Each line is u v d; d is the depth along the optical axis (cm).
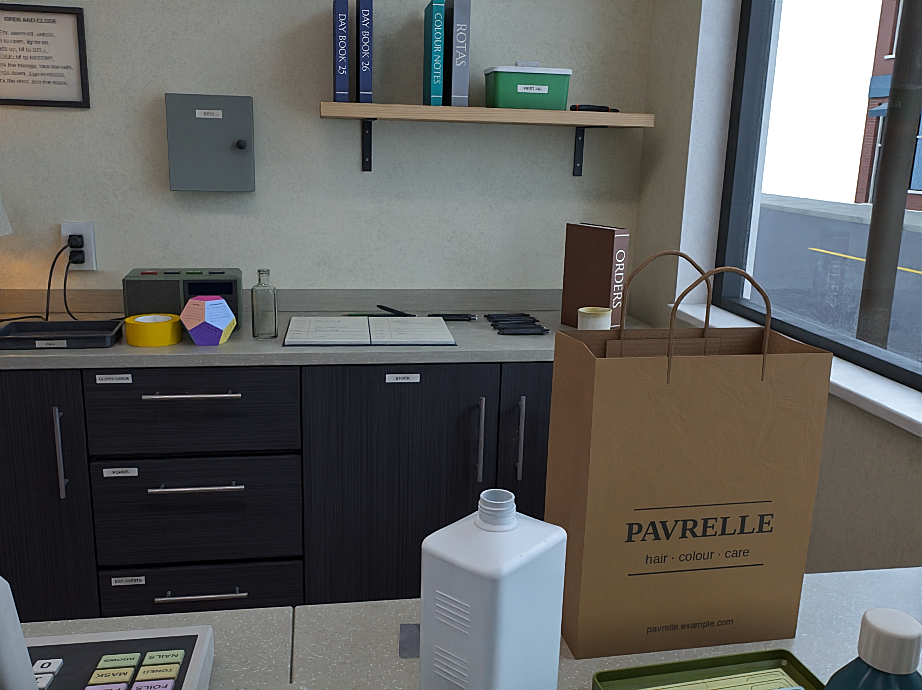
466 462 194.3
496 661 56.4
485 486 196.6
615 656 76.2
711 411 72.3
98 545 184.5
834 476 145.7
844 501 143.0
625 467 71.8
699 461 73.1
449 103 202.9
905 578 91.8
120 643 68.9
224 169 206.7
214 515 187.3
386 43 212.2
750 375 72.3
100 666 64.0
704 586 76.4
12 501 179.1
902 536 128.9
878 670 47.9
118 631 71.6
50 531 182.0
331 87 212.5
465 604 56.5
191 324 181.2
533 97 204.4
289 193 217.0
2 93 200.1
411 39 213.0
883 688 47.4
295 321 205.2
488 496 60.2
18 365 172.2
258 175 214.7
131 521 184.5
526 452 196.2
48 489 179.8
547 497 83.0
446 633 58.2
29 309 211.9
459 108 197.5
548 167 226.5
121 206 211.0
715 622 77.6
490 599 55.2
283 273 221.6
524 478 197.7
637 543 73.9
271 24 206.8
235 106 203.6
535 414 194.3
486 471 195.7
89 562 185.1
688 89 200.7
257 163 213.9
